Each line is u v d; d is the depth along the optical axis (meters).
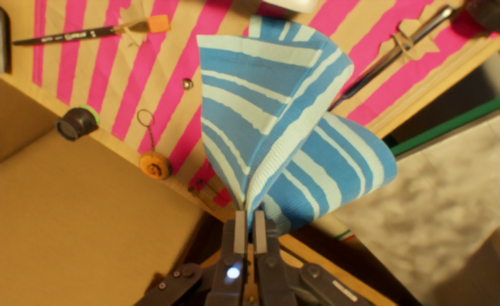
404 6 0.210
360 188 0.223
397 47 0.222
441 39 0.216
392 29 0.222
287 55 0.207
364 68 0.245
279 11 0.237
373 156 0.233
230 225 0.157
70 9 0.288
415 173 0.402
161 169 0.388
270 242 0.144
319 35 0.214
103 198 0.987
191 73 0.295
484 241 0.441
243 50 0.255
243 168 0.188
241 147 0.206
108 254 0.886
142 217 1.023
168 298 0.109
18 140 0.885
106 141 0.400
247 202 0.167
